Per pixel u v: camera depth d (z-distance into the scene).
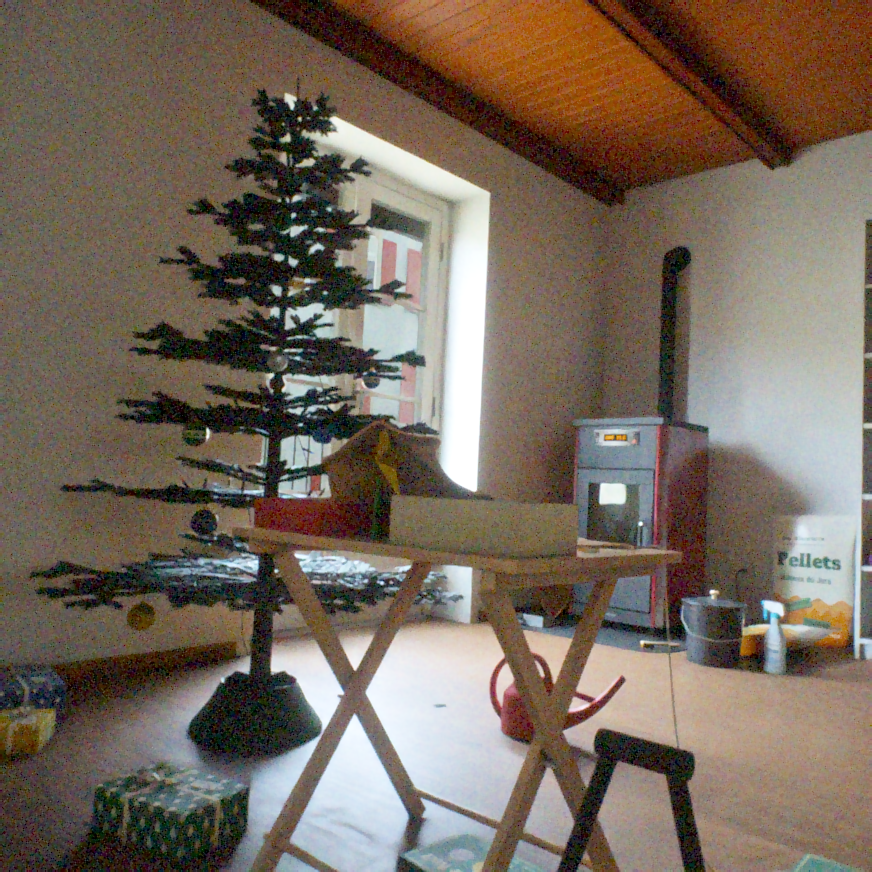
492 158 3.963
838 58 3.235
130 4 2.577
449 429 3.994
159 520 2.637
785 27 3.048
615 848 1.450
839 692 2.771
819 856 1.460
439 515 1.051
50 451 2.381
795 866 1.361
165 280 2.660
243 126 2.891
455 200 4.069
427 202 3.991
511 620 1.039
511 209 4.076
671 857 1.425
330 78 3.195
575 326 4.509
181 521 2.696
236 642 2.839
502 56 3.347
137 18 2.595
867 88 3.454
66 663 2.401
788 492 3.960
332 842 1.416
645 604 3.667
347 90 3.261
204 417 2.000
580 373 4.544
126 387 2.557
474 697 2.455
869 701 2.663
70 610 2.420
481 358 3.890
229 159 2.846
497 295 3.984
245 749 1.878
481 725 2.167
